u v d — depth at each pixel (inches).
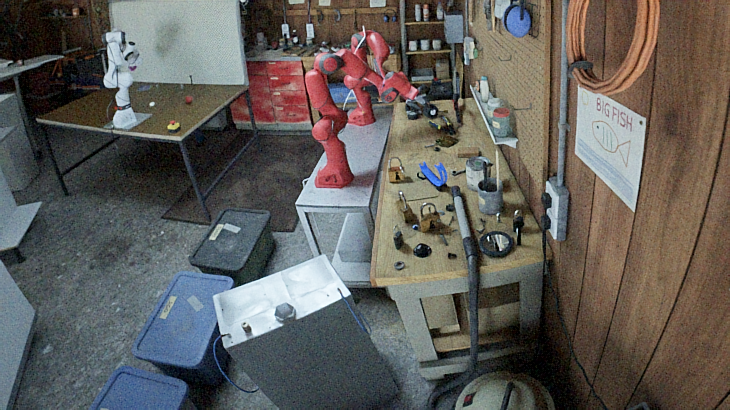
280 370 19.89
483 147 66.85
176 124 60.25
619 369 20.10
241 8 121.75
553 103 37.47
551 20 37.61
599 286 25.53
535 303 39.97
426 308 46.38
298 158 105.96
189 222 57.48
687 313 14.49
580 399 26.64
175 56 91.09
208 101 82.38
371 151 71.70
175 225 54.10
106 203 47.00
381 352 40.32
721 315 12.06
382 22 158.88
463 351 43.41
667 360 14.88
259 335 19.58
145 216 51.34
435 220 41.11
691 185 16.31
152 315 22.71
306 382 21.80
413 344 34.56
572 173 32.29
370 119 86.38
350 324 28.74
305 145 116.29
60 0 83.64
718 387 10.21
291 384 20.22
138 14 83.57
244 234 52.80
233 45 100.18
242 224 55.70
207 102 81.50
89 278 24.12
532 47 41.06
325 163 57.81
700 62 16.40
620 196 23.20
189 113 71.47
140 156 75.91
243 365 16.82
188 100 77.26
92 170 55.60
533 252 37.62
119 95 53.58
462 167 58.81
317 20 146.73
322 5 148.90
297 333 23.11
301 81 126.51
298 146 114.54
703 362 11.99
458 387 35.30
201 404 16.56
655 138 19.87
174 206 60.63
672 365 14.28
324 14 148.84
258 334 19.61
